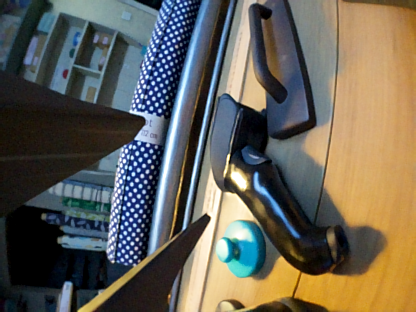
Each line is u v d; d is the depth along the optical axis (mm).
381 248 99
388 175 105
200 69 329
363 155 122
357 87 131
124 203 311
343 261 118
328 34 157
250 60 259
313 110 159
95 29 1375
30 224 3019
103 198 1344
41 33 1104
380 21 115
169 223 323
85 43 1398
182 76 324
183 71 324
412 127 95
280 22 192
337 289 116
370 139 119
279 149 191
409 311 73
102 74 1375
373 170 114
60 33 1266
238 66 271
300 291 140
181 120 318
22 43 1082
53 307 1706
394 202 99
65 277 2783
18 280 2250
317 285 129
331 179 140
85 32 1275
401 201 95
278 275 161
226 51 325
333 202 135
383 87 113
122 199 311
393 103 107
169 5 315
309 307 129
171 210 323
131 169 311
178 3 318
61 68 1322
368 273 102
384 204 104
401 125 101
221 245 186
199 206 306
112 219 314
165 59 318
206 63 390
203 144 317
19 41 1027
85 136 55
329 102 151
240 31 285
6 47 950
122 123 63
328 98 152
